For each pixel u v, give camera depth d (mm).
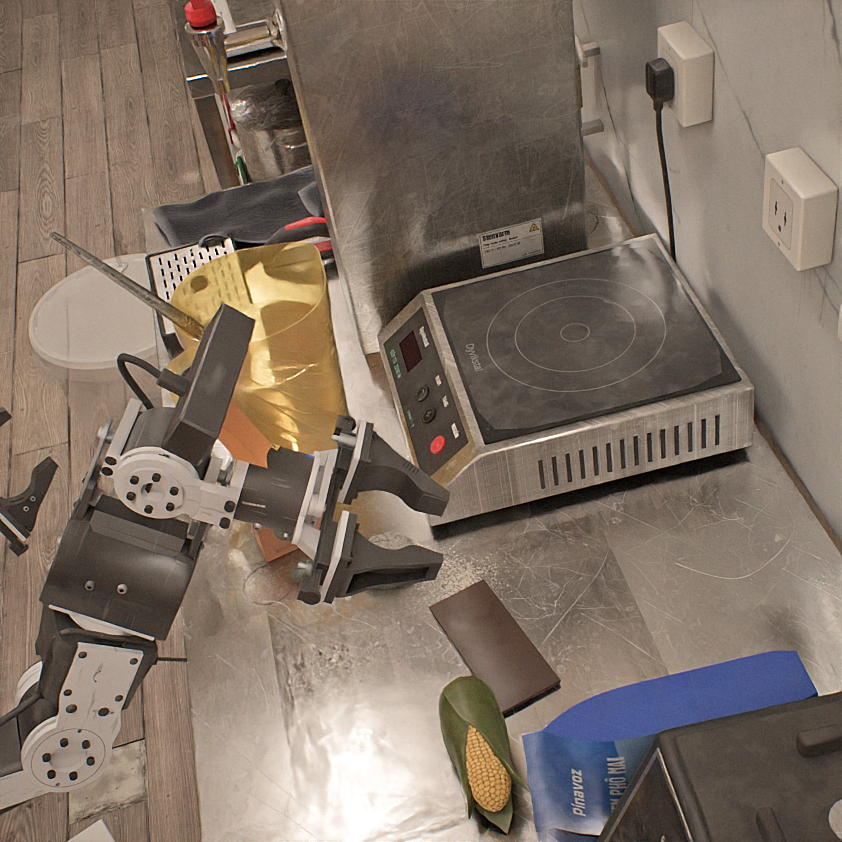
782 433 1491
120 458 826
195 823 2157
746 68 1326
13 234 3655
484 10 1456
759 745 991
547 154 1593
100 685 867
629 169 1844
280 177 2106
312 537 836
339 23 1428
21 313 3356
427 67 1484
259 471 837
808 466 1436
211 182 3722
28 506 1301
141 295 1367
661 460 1464
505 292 1610
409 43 1461
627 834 1051
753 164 1370
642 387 1440
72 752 888
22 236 3641
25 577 2641
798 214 1192
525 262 1691
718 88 1417
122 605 860
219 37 1496
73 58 4462
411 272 1660
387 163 1551
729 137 1420
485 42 1481
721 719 1023
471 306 1599
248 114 2698
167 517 846
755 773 975
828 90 1154
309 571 842
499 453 1404
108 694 873
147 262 1893
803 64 1191
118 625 865
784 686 1085
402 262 1647
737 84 1360
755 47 1290
